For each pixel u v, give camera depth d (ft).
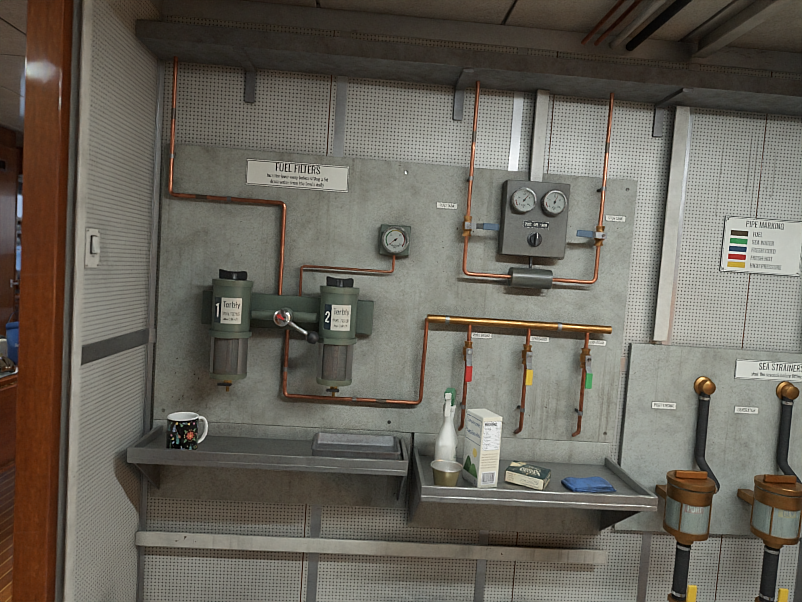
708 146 5.701
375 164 5.467
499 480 5.143
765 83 5.129
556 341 5.678
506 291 5.617
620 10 5.047
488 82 5.354
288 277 5.494
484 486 4.912
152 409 5.581
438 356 5.624
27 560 3.924
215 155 5.381
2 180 12.009
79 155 3.877
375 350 5.587
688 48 5.615
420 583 5.845
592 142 5.636
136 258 5.132
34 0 3.684
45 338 3.831
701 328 5.824
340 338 5.090
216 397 5.534
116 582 5.157
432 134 5.548
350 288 5.078
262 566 5.745
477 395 5.672
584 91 5.421
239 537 5.559
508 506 5.766
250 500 5.620
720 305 5.818
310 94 5.461
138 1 4.832
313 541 5.601
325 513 5.743
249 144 5.461
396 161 5.480
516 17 5.323
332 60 5.058
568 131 5.616
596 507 4.758
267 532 5.724
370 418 5.629
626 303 5.764
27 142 3.741
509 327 5.497
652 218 5.720
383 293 5.554
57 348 3.893
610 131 5.425
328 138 5.497
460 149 5.572
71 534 4.089
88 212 4.229
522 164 5.614
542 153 5.480
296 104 5.460
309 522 5.740
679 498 5.222
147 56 5.085
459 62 4.972
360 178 5.468
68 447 4.005
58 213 3.798
